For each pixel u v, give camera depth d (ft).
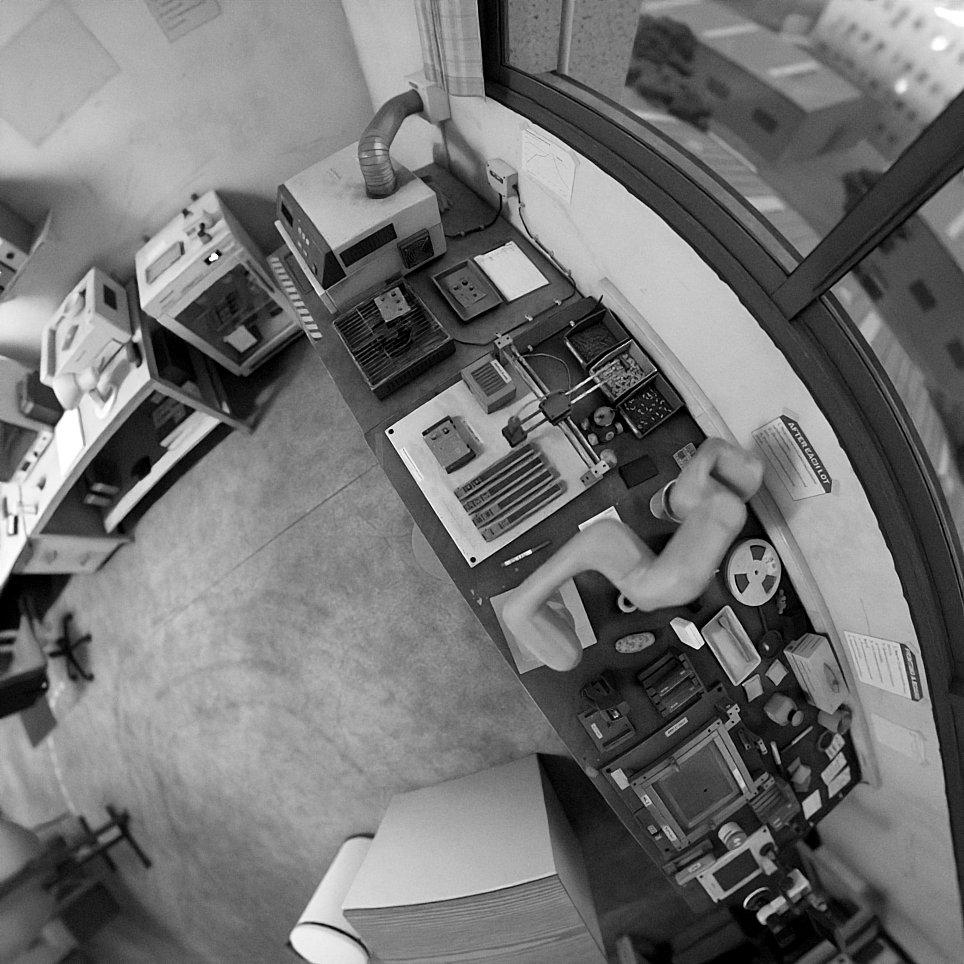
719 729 2.423
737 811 2.457
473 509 2.961
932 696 1.315
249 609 5.633
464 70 1.885
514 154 2.691
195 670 5.555
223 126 3.030
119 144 2.268
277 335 5.650
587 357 3.120
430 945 2.370
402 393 3.401
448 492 3.063
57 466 3.651
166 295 3.615
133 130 2.249
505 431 2.635
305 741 5.259
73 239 2.784
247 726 5.352
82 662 5.769
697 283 2.092
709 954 3.131
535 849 2.941
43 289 2.916
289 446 5.956
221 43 1.976
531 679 2.853
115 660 5.706
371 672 5.358
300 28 2.301
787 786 2.247
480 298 3.465
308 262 3.051
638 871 4.454
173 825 5.090
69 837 5.059
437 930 2.411
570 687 2.818
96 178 2.398
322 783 5.131
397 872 3.090
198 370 5.605
